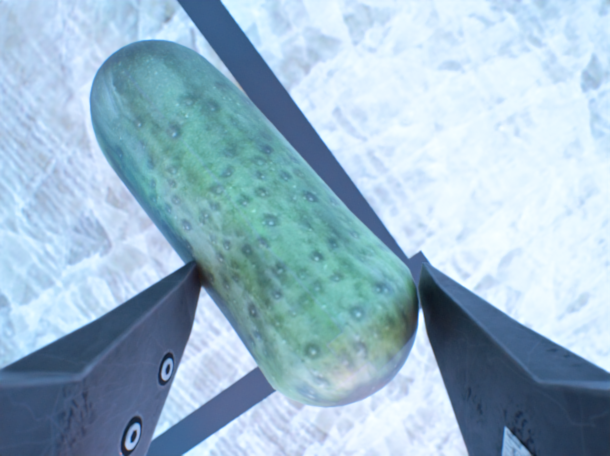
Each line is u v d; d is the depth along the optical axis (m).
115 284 0.202
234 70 0.188
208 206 0.113
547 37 0.183
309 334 0.102
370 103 0.188
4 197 0.198
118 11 0.186
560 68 0.184
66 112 0.193
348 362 0.102
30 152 0.195
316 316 0.102
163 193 0.120
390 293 0.107
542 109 0.186
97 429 0.077
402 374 0.203
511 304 0.198
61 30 0.188
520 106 0.187
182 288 0.110
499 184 0.191
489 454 0.087
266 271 0.107
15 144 0.195
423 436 0.207
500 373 0.082
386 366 0.108
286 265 0.107
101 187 0.196
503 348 0.080
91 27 0.188
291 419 0.208
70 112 0.193
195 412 0.209
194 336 0.204
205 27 0.186
